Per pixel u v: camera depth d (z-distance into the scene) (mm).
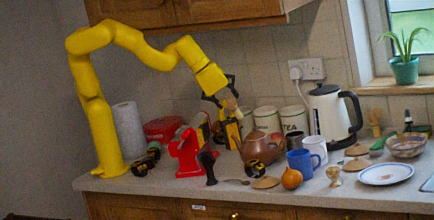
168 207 3018
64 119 3911
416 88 2889
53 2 3864
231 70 3379
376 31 3091
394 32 2989
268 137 2906
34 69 3764
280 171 2836
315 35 3087
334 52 3064
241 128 3243
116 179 3140
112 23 2988
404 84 2943
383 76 3132
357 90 3032
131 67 3720
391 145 2750
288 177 2617
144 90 3721
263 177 2747
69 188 3931
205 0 2954
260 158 2866
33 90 3758
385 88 2965
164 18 3086
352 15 3001
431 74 3014
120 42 2994
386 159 2730
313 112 2940
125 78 3766
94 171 3191
